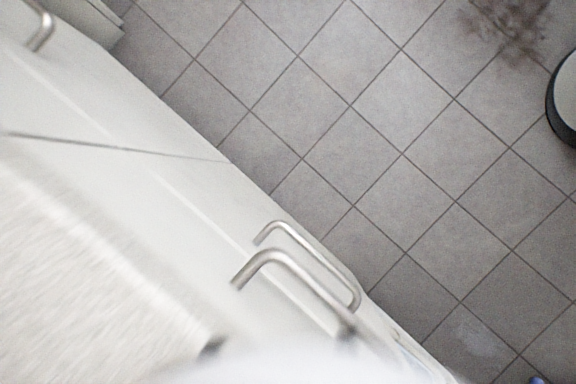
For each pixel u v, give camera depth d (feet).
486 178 3.426
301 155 3.404
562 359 3.510
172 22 3.339
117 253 0.475
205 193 1.404
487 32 3.362
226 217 1.335
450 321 3.490
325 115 3.387
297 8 3.339
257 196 2.530
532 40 3.369
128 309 0.469
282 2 3.336
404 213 3.437
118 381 0.473
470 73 3.378
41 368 0.471
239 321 0.720
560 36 3.370
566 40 3.372
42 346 0.470
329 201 3.427
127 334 0.470
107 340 0.470
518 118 3.401
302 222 3.436
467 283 3.473
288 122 3.388
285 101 3.378
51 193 0.483
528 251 3.461
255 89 3.371
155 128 1.771
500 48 3.370
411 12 3.348
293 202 3.425
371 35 3.355
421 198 3.431
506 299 3.482
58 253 0.464
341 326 1.307
